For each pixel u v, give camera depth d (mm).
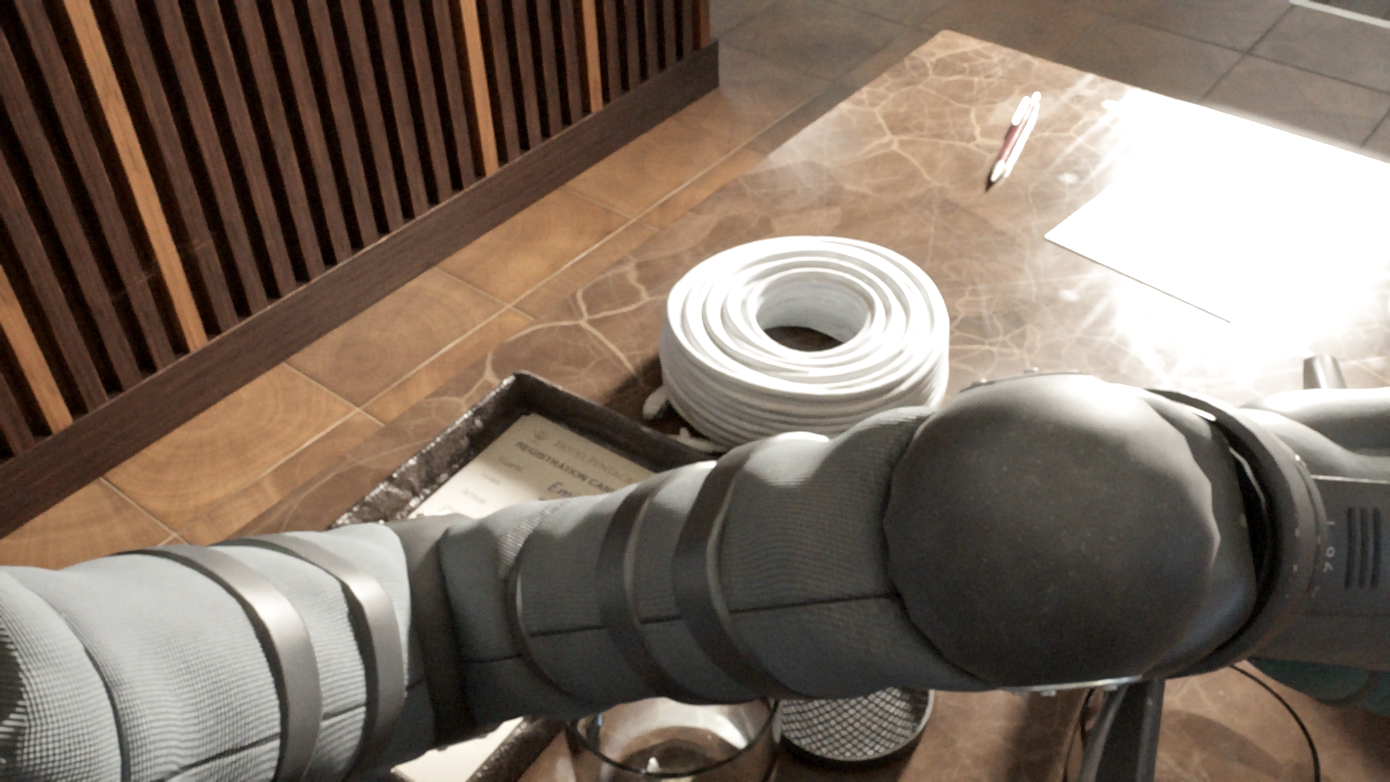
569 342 830
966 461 235
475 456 746
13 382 1725
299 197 1945
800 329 836
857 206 944
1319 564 293
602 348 825
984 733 605
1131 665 233
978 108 1051
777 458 295
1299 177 964
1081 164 984
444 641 405
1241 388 787
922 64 1110
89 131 1636
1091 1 3009
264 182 1882
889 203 947
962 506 231
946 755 597
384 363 2047
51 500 1811
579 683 360
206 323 1939
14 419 1714
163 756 261
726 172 2463
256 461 1883
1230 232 911
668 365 759
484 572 380
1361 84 2692
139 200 1731
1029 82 1083
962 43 1139
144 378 1860
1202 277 871
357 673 333
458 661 407
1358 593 322
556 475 730
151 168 1760
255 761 290
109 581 282
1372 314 840
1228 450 280
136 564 300
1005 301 856
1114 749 281
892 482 257
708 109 2648
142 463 1883
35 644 230
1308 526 276
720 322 759
